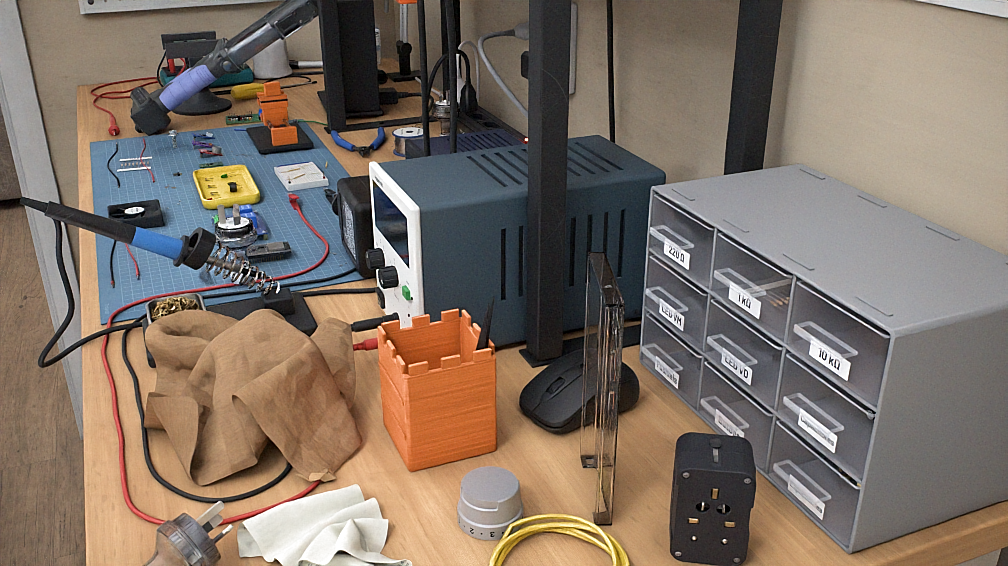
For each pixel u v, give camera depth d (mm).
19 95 1720
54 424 2152
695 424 738
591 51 1177
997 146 651
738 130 816
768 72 792
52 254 1856
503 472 635
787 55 837
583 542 615
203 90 1583
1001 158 649
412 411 661
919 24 695
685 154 1018
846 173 793
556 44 706
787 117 852
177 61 1816
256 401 659
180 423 673
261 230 1074
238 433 673
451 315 721
